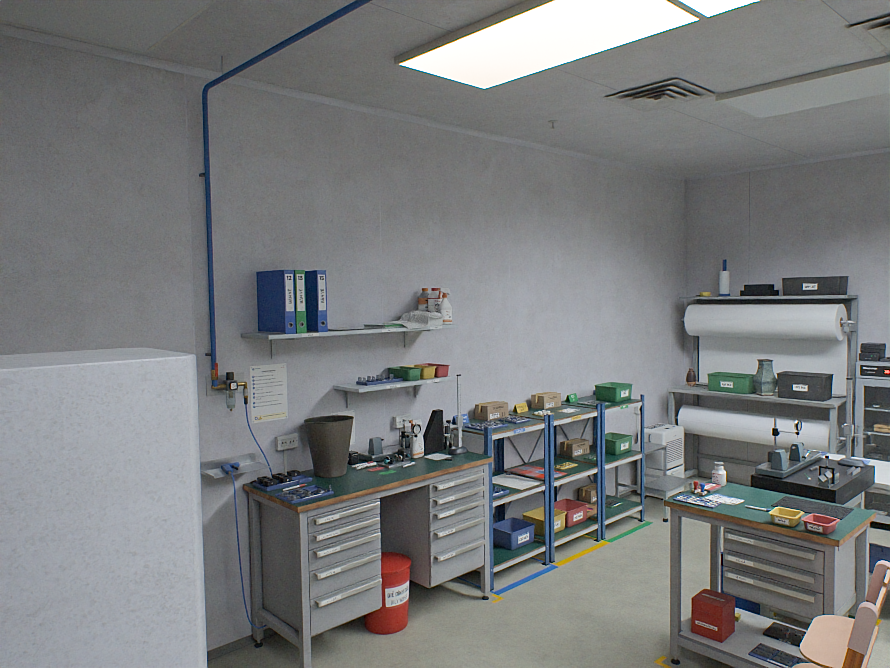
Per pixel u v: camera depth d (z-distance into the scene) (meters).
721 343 6.272
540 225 5.048
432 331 4.333
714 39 2.958
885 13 2.707
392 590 3.569
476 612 3.824
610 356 5.738
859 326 5.503
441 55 3.007
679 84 3.580
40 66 2.794
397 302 4.129
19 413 0.803
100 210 2.966
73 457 0.843
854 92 3.673
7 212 2.729
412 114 4.105
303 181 3.657
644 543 4.834
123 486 0.883
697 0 2.480
